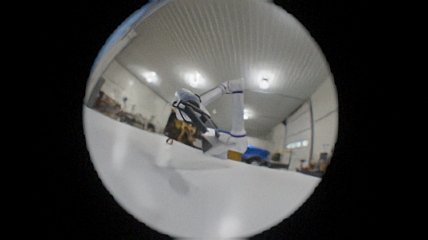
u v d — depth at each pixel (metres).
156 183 0.157
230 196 0.193
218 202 0.156
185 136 4.085
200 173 0.331
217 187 0.239
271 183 0.337
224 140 0.978
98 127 0.241
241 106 0.864
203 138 0.221
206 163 0.545
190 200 0.141
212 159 0.764
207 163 0.553
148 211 0.072
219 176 0.353
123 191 0.080
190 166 0.384
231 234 0.065
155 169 0.222
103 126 0.297
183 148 0.885
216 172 0.404
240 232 0.068
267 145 9.501
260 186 0.293
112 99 6.187
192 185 0.212
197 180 0.256
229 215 0.113
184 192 0.165
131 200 0.074
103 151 0.138
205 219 0.095
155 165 0.249
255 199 0.183
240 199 0.181
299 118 5.003
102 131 0.239
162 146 0.593
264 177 0.450
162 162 0.303
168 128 3.673
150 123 11.310
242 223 0.090
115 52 1.247
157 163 0.273
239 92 0.852
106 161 0.116
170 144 0.795
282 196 0.190
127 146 0.276
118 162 0.146
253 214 0.116
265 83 4.241
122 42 1.304
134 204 0.070
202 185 0.229
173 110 14.797
